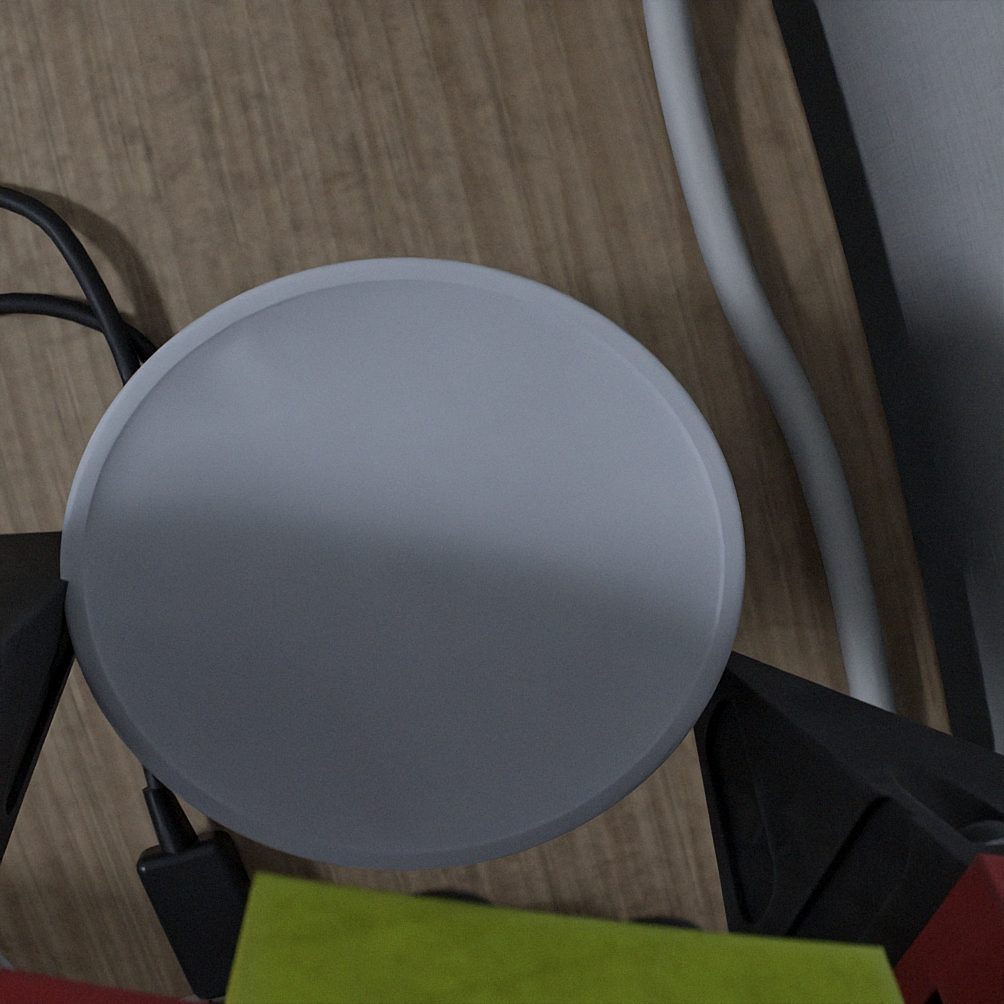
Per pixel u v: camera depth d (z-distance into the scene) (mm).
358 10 190
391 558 112
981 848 85
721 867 121
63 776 198
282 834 113
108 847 200
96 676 110
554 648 114
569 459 112
